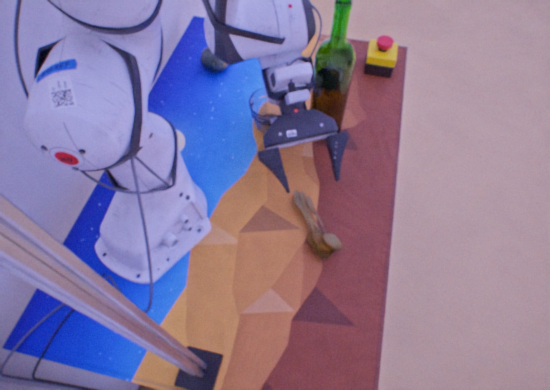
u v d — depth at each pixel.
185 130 0.847
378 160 0.804
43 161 0.706
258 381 0.584
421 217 1.787
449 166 1.940
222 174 0.785
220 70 0.928
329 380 0.585
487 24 2.550
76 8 0.325
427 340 1.500
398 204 1.824
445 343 1.494
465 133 2.055
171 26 1.049
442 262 1.670
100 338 0.618
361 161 0.802
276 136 0.685
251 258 0.690
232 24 0.565
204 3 0.564
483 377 1.431
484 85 2.247
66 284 0.205
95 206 0.746
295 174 0.785
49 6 0.643
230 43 0.590
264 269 0.679
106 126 0.384
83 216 0.735
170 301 0.649
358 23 2.555
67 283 0.206
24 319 0.634
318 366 0.595
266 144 0.688
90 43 0.402
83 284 0.228
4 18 0.571
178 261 0.687
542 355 1.471
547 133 2.054
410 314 1.553
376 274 0.673
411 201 1.833
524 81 2.264
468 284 1.618
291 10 0.588
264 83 0.687
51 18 0.652
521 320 1.540
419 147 2.004
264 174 0.785
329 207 0.744
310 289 0.660
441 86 2.243
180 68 0.952
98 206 0.746
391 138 0.835
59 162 0.399
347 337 0.618
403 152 1.987
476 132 2.058
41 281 0.191
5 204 0.156
